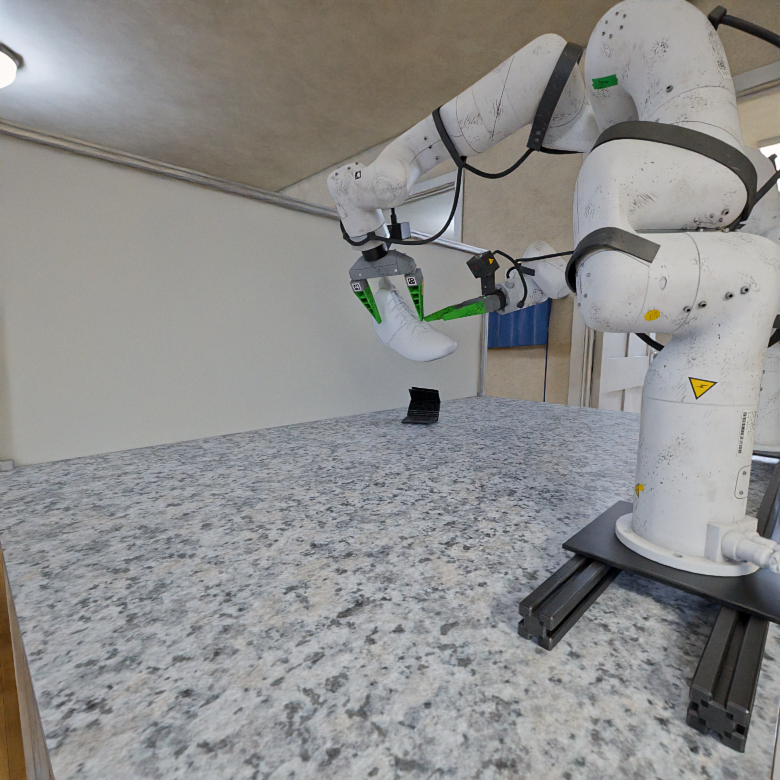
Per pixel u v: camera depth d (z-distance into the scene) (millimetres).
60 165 821
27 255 800
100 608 397
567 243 2158
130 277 920
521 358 2391
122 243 904
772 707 296
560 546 524
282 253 1167
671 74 442
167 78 2291
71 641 354
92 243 868
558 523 589
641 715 289
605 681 317
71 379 865
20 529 556
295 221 1186
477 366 1881
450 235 5721
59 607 398
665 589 435
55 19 1870
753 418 397
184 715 286
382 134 2899
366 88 2366
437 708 293
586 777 248
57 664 329
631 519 492
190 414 1036
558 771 251
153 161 912
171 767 251
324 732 274
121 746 264
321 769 251
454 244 1663
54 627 370
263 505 643
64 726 277
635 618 390
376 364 1453
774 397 842
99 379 898
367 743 267
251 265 1108
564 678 320
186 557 489
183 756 258
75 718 283
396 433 1136
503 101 588
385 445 1008
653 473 431
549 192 2202
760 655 304
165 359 985
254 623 378
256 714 287
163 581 441
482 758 258
